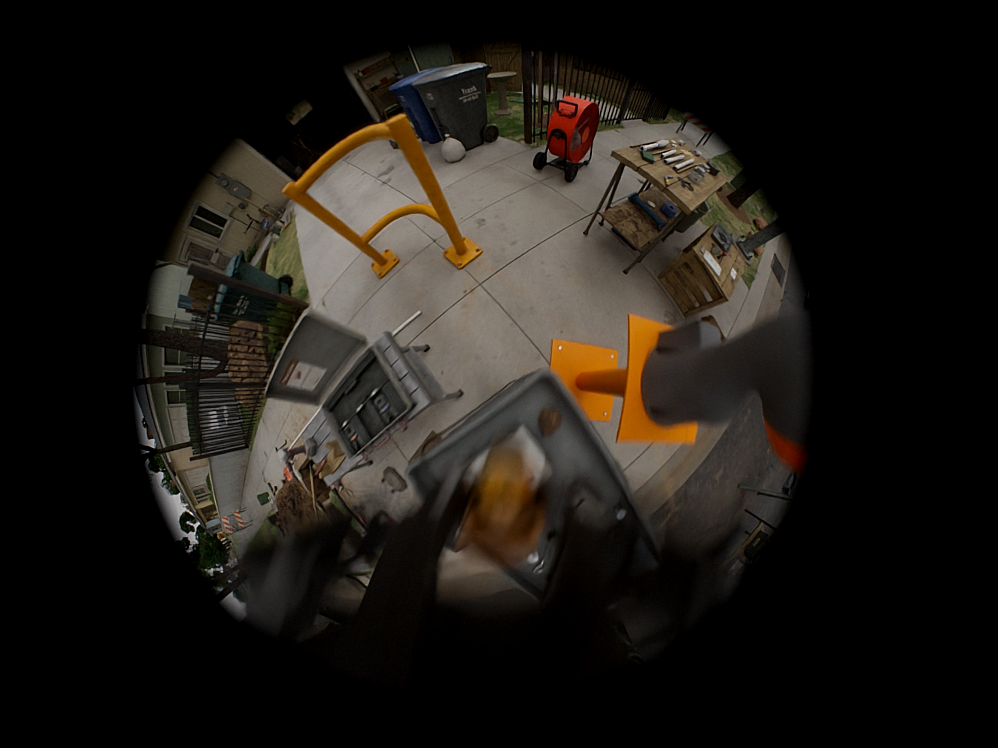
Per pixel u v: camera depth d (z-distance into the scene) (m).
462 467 0.094
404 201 1.454
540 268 1.207
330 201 1.779
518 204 1.237
